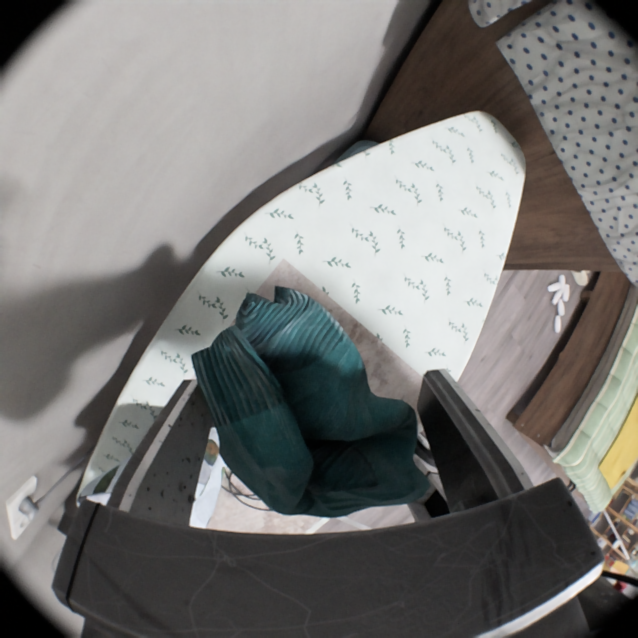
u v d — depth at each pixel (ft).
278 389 0.259
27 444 0.603
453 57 0.990
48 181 0.299
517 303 4.458
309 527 1.248
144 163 0.544
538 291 4.501
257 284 1.056
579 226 1.315
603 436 3.020
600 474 3.256
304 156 1.675
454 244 1.139
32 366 0.529
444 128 1.058
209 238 1.381
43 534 0.877
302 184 1.027
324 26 0.576
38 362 0.556
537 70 0.631
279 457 0.248
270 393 0.258
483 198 1.129
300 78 0.801
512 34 0.549
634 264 0.881
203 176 0.861
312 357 0.289
